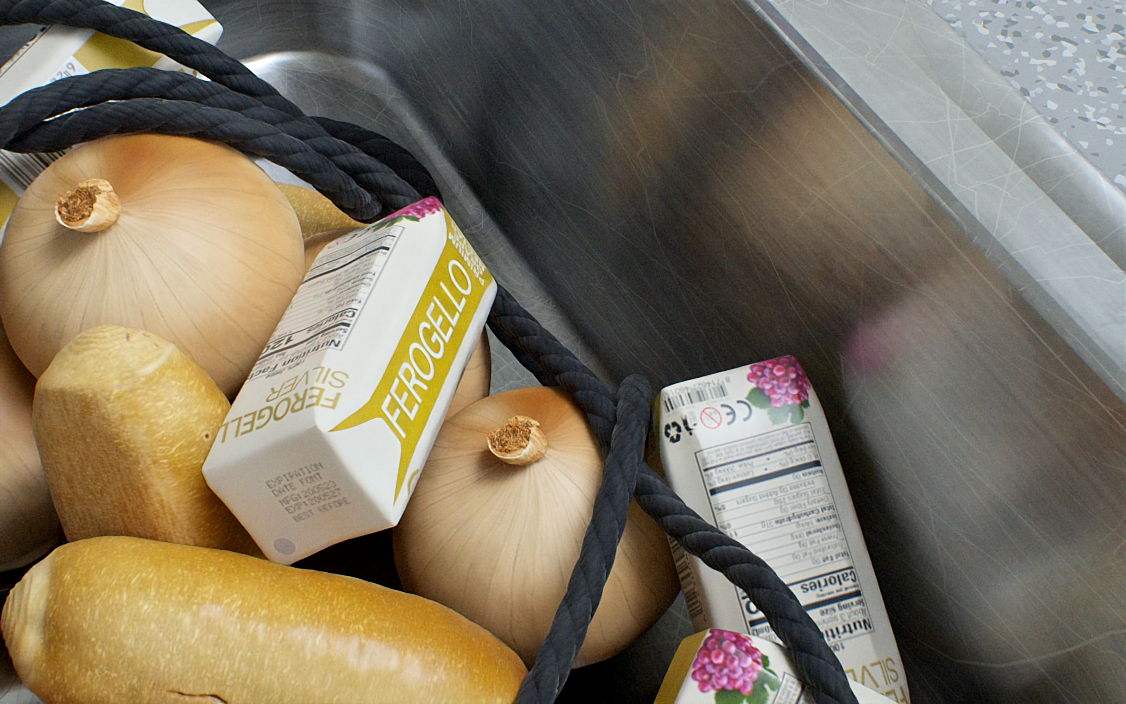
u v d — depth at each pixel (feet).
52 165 1.814
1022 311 1.500
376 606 1.596
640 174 1.973
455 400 1.924
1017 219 1.532
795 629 1.532
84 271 1.730
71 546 1.614
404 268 1.711
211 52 1.905
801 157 1.707
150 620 1.552
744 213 1.817
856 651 1.689
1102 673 1.540
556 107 2.094
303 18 2.466
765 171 1.765
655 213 1.969
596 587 1.651
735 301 1.879
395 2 2.386
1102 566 1.504
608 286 2.108
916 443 1.678
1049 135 1.588
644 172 1.964
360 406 1.576
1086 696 1.568
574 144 2.082
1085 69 1.663
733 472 1.713
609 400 1.802
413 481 1.607
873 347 1.693
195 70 1.977
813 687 1.510
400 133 2.417
